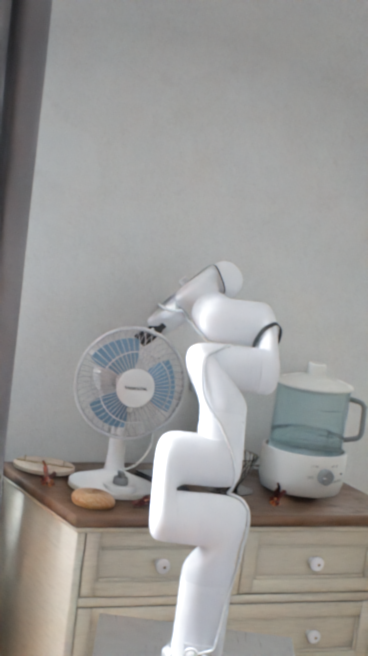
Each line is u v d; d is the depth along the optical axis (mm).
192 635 3449
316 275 4283
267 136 4137
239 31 4042
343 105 4195
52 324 4044
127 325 4119
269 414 4330
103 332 4099
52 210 3974
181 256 4129
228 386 3437
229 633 3680
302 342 4315
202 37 4011
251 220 4176
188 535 3402
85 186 3990
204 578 3420
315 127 4181
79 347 4085
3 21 3628
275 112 4130
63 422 4117
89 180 3991
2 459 3891
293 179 4193
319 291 4298
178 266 4132
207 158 4091
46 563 3855
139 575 3816
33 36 3661
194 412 4247
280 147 4158
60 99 3915
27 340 4030
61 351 4070
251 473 4225
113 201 4026
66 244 4008
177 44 3991
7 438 4072
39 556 3888
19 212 3749
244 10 4034
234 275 3874
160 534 3403
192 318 3848
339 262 4299
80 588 3759
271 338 3537
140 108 3995
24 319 4014
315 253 4267
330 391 3993
